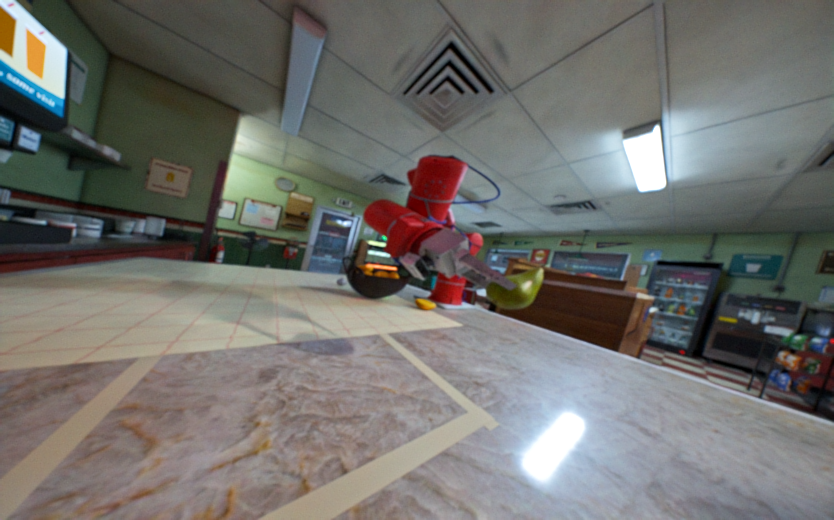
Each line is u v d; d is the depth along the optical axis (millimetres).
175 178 1794
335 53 1237
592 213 3181
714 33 887
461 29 1016
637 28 909
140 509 108
